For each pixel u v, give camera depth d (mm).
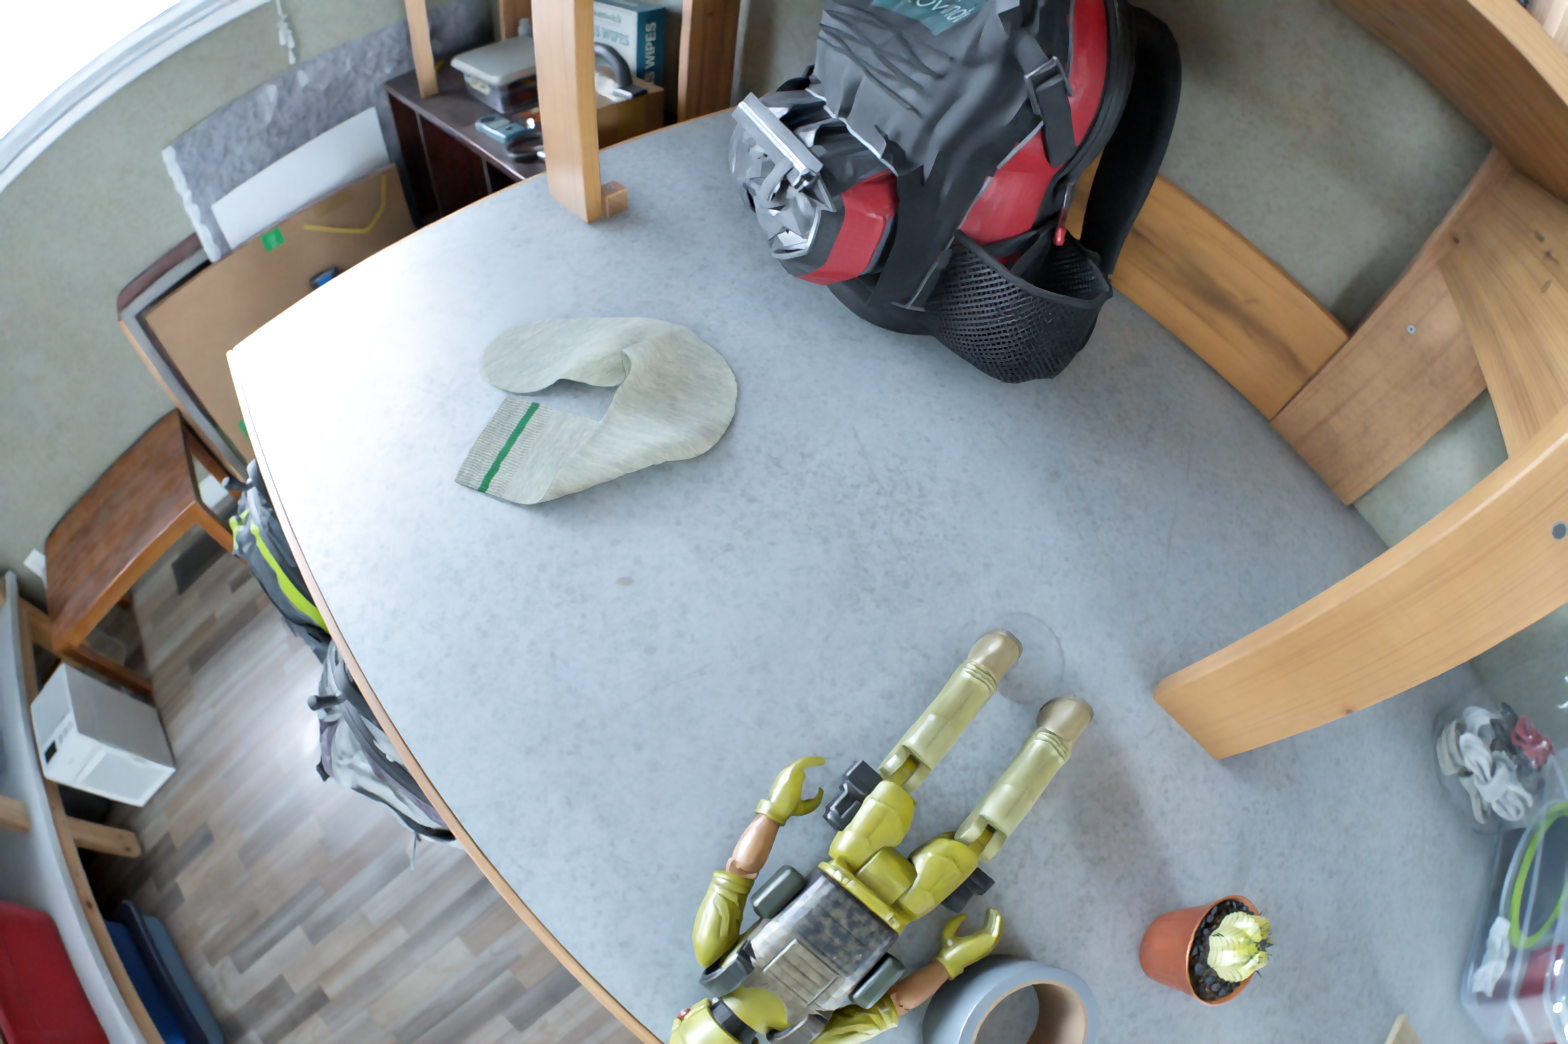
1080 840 304
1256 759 340
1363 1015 226
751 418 419
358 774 418
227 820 898
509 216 506
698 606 347
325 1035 717
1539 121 70
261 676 1093
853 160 347
